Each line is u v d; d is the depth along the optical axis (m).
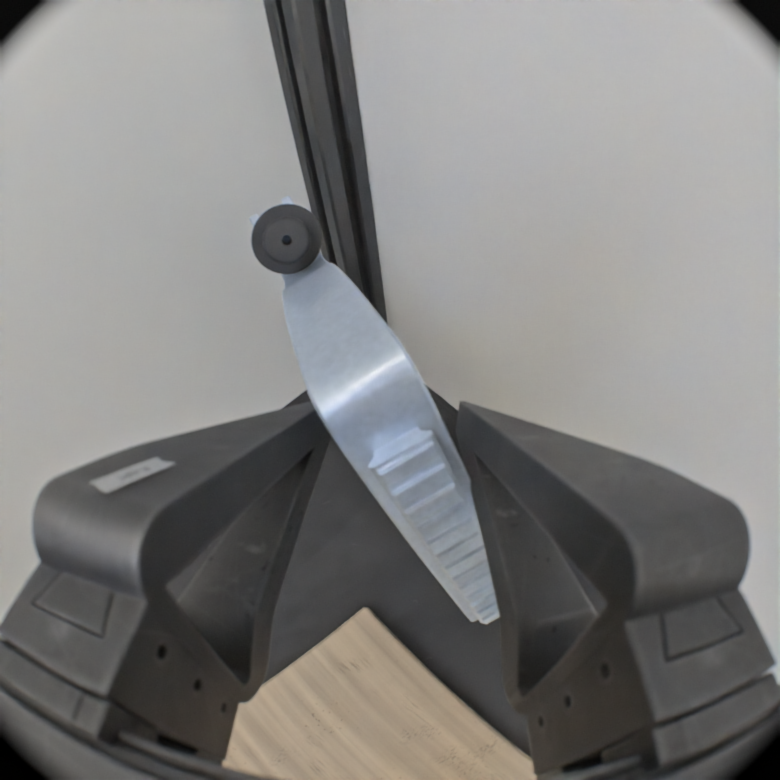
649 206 0.101
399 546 0.266
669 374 0.135
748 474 0.119
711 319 0.105
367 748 0.173
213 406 0.278
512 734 0.180
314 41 0.129
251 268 0.230
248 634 0.058
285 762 0.166
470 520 0.090
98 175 0.127
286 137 0.185
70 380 0.176
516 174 0.137
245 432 0.067
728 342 0.103
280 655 0.225
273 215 0.154
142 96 0.117
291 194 0.214
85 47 0.081
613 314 0.143
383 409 0.079
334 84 0.158
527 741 0.175
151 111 0.126
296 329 0.097
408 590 0.248
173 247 0.182
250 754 0.168
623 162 0.098
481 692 0.202
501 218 0.160
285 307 0.114
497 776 0.153
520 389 0.233
